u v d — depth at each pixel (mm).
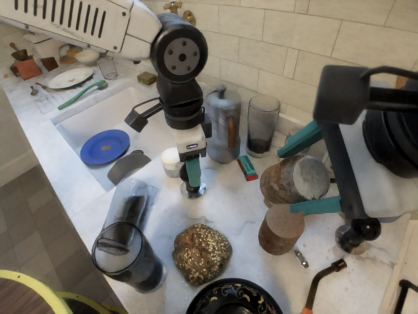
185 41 228
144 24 205
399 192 131
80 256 1293
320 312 323
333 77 100
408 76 86
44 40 1260
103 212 492
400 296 345
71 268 1242
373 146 133
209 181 532
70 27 182
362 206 154
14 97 1004
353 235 359
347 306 324
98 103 944
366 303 324
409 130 110
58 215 1519
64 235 1402
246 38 544
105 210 495
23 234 1424
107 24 192
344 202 170
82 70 1084
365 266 363
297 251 385
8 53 1400
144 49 223
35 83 1080
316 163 273
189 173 401
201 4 575
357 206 158
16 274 382
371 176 143
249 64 588
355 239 361
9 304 344
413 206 130
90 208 502
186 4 612
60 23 176
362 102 92
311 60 460
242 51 578
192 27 222
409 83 111
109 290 1146
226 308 270
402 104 100
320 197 264
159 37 217
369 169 145
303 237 414
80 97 915
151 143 957
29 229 1450
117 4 184
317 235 414
